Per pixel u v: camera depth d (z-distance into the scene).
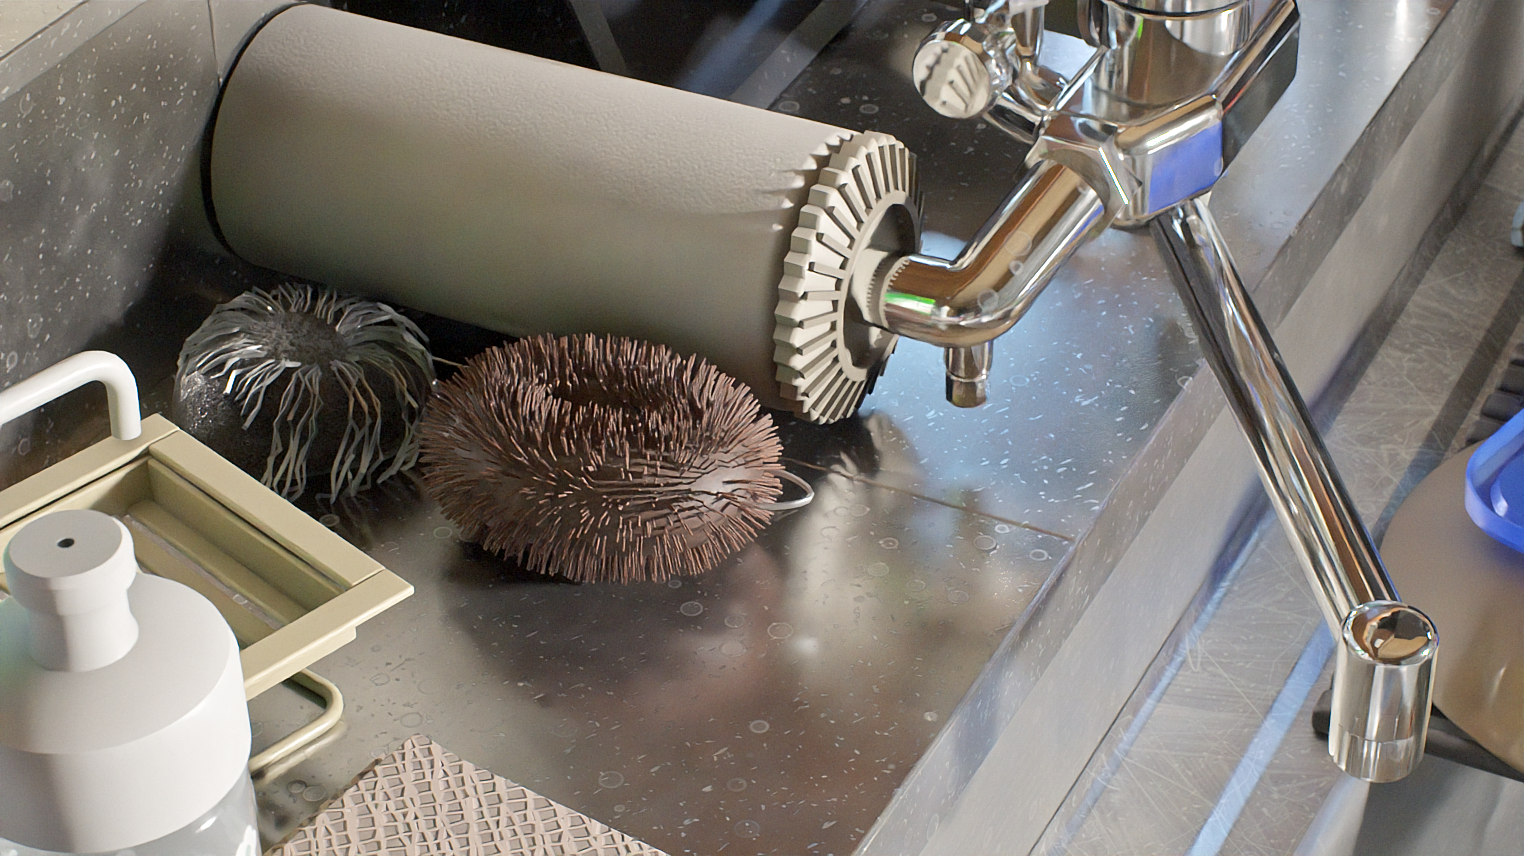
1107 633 0.943
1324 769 0.973
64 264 0.898
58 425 0.915
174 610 0.583
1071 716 0.930
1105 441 0.920
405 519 0.895
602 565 0.848
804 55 1.114
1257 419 0.877
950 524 0.888
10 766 0.558
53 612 0.557
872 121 1.082
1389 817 1.000
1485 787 1.077
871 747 0.808
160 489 0.846
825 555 0.877
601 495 0.843
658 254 0.886
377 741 0.814
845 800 0.791
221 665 0.575
